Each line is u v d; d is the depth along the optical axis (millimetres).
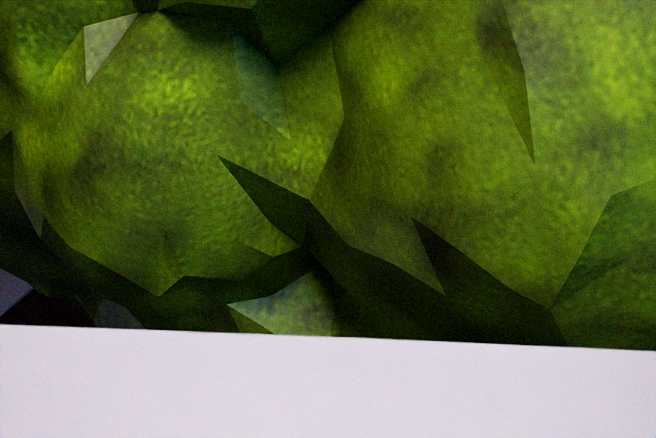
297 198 97
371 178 89
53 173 100
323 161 95
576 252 79
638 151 78
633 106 77
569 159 78
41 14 94
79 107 96
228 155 95
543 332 86
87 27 95
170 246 99
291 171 96
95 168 97
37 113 99
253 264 102
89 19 95
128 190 96
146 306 107
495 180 80
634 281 82
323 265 102
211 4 87
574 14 77
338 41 90
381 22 85
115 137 95
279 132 95
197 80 93
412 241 87
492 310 87
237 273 103
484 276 84
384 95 85
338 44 90
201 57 93
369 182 89
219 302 107
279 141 95
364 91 87
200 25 92
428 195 84
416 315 94
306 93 94
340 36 90
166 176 95
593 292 82
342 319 109
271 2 86
